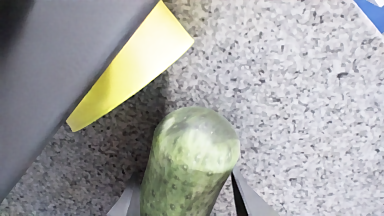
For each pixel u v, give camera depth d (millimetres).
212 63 213
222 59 211
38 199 287
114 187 270
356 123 220
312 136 228
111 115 240
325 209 255
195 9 200
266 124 228
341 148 230
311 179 244
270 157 240
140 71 143
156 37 148
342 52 201
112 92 142
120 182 267
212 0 196
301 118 223
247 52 208
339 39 198
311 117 222
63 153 261
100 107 144
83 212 287
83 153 258
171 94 227
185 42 161
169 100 229
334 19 193
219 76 217
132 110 236
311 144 231
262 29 200
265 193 255
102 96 143
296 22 196
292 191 251
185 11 201
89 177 269
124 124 242
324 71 207
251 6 195
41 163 268
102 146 253
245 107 225
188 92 225
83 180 271
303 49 203
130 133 245
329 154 233
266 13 196
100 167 263
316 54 203
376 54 199
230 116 229
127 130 244
